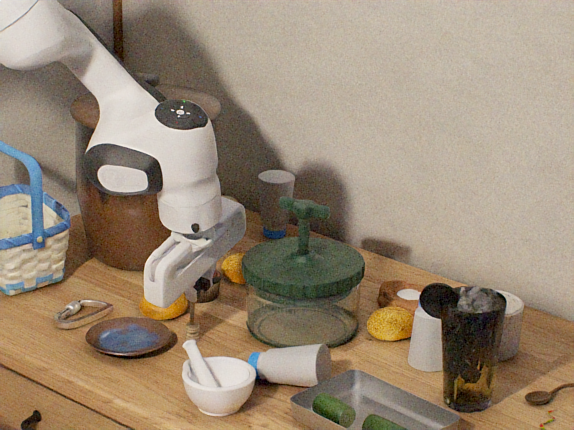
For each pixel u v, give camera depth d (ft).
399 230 8.792
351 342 7.898
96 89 7.430
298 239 7.860
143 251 8.567
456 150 8.375
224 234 7.699
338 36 8.697
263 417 7.196
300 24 8.856
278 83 9.091
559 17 7.728
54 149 9.731
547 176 8.035
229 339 7.913
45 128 9.632
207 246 7.518
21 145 9.525
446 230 8.570
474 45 8.111
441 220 8.574
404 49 8.419
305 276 7.718
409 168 8.622
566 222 8.036
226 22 9.230
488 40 8.045
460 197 8.444
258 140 9.323
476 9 8.041
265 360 7.425
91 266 8.708
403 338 7.904
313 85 8.918
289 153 9.186
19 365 7.775
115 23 9.806
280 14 8.934
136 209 8.434
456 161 8.395
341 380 7.380
